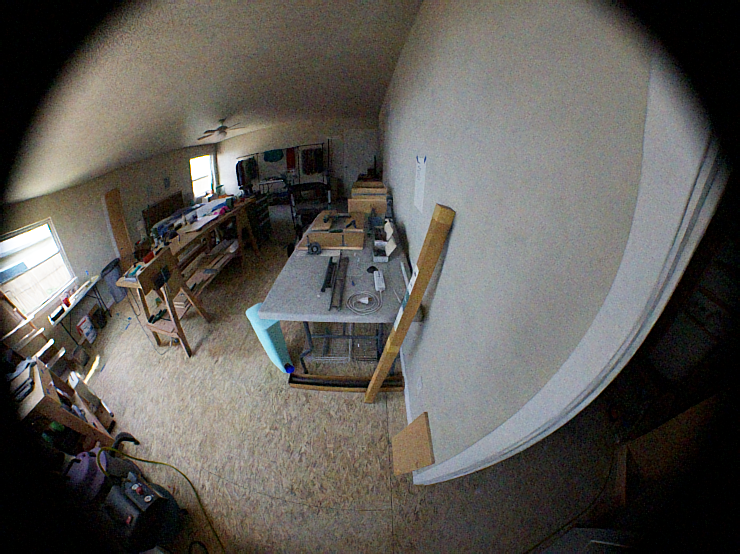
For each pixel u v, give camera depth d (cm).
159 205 301.6
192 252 237.0
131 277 86.7
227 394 120.7
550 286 24.5
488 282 44.3
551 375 21.7
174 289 126.9
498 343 38.7
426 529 51.0
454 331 63.6
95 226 108.2
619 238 10.6
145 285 86.1
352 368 153.0
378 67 146.5
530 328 28.9
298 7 31.0
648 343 71.7
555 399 18.3
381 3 34.9
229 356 150.3
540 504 39.3
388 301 101.7
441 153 68.5
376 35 76.8
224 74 87.4
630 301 8.6
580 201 16.5
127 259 208.8
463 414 49.6
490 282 43.5
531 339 28.3
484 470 80.1
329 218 191.6
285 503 63.2
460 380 55.4
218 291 224.3
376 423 116.8
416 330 116.6
